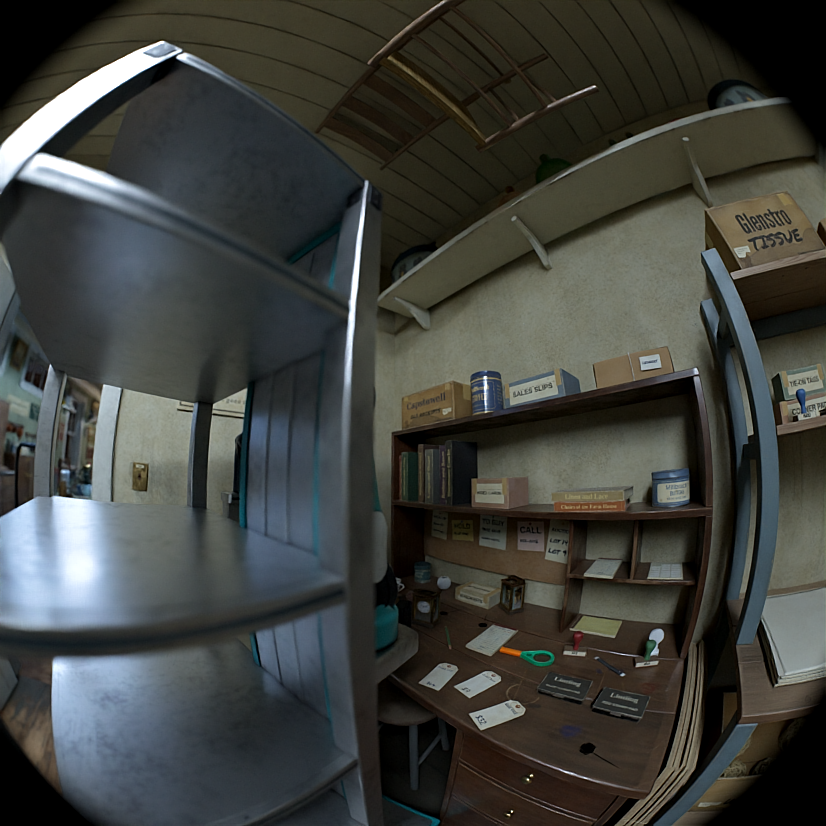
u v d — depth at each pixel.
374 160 0.991
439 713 0.379
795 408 0.203
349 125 0.764
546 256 0.921
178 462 0.963
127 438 0.831
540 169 0.936
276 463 0.352
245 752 0.144
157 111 0.108
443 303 1.447
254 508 0.374
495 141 0.551
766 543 0.183
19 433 1.843
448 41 0.370
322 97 0.624
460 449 1.084
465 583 1.023
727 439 0.428
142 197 0.096
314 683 0.261
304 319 0.255
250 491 0.387
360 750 0.176
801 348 0.200
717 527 0.414
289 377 0.359
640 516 0.495
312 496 0.300
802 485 0.193
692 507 0.401
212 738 0.147
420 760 0.531
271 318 0.248
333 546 0.231
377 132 0.832
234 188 0.270
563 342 0.901
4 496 1.130
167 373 0.363
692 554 0.459
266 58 0.377
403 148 0.872
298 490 0.316
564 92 0.484
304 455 0.318
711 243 0.332
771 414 0.213
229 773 0.104
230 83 0.117
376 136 0.854
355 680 0.201
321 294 0.233
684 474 0.454
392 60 0.325
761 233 0.165
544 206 0.744
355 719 0.187
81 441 4.454
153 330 0.234
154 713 0.142
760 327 0.313
